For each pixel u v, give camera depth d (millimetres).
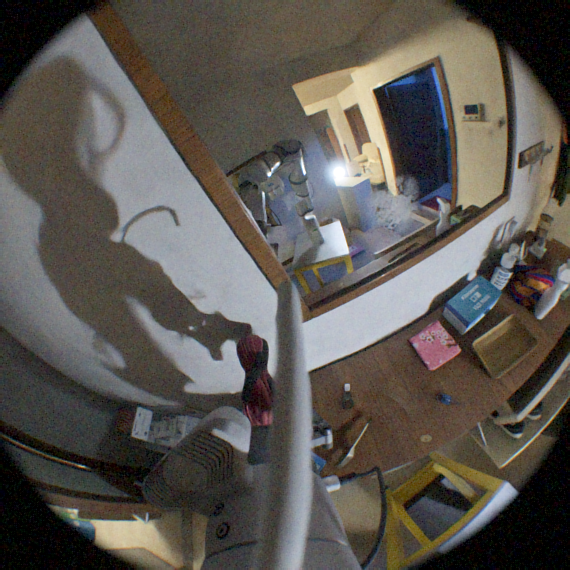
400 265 291
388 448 257
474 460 295
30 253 164
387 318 426
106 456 492
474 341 290
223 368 467
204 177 172
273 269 259
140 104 114
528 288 215
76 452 344
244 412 190
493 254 362
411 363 384
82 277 229
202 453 53
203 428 60
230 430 60
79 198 154
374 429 311
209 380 520
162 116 121
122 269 238
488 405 177
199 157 157
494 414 245
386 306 390
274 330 377
